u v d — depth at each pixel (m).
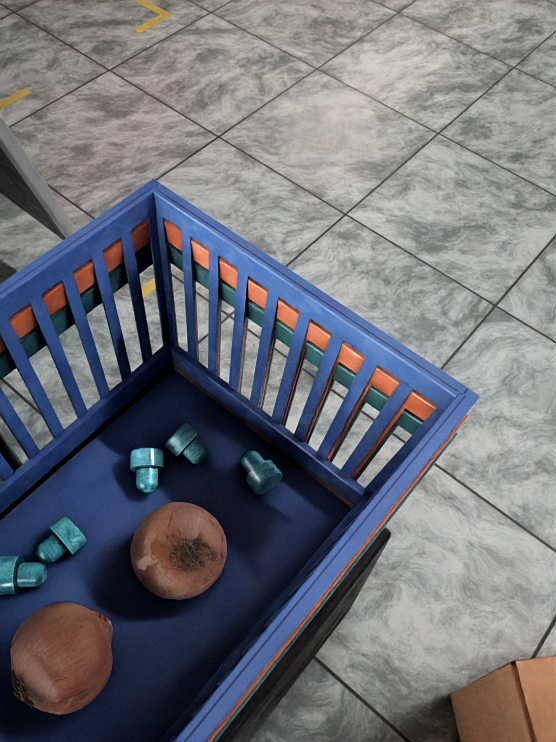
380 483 0.549
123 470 0.608
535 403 1.090
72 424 0.590
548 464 1.031
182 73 1.524
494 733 0.707
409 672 0.859
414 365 0.448
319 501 0.601
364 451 0.539
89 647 0.464
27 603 0.541
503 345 1.150
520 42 1.660
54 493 0.593
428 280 1.222
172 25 1.627
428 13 1.712
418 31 1.665
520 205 1.342
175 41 1.591
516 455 1.036
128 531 0.577
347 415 0.528
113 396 0.608
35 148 1.364
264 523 0.587
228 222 1.277
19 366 0.509
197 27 1.627
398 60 1.593
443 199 1.340
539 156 1.427
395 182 1.361
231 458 0.619
